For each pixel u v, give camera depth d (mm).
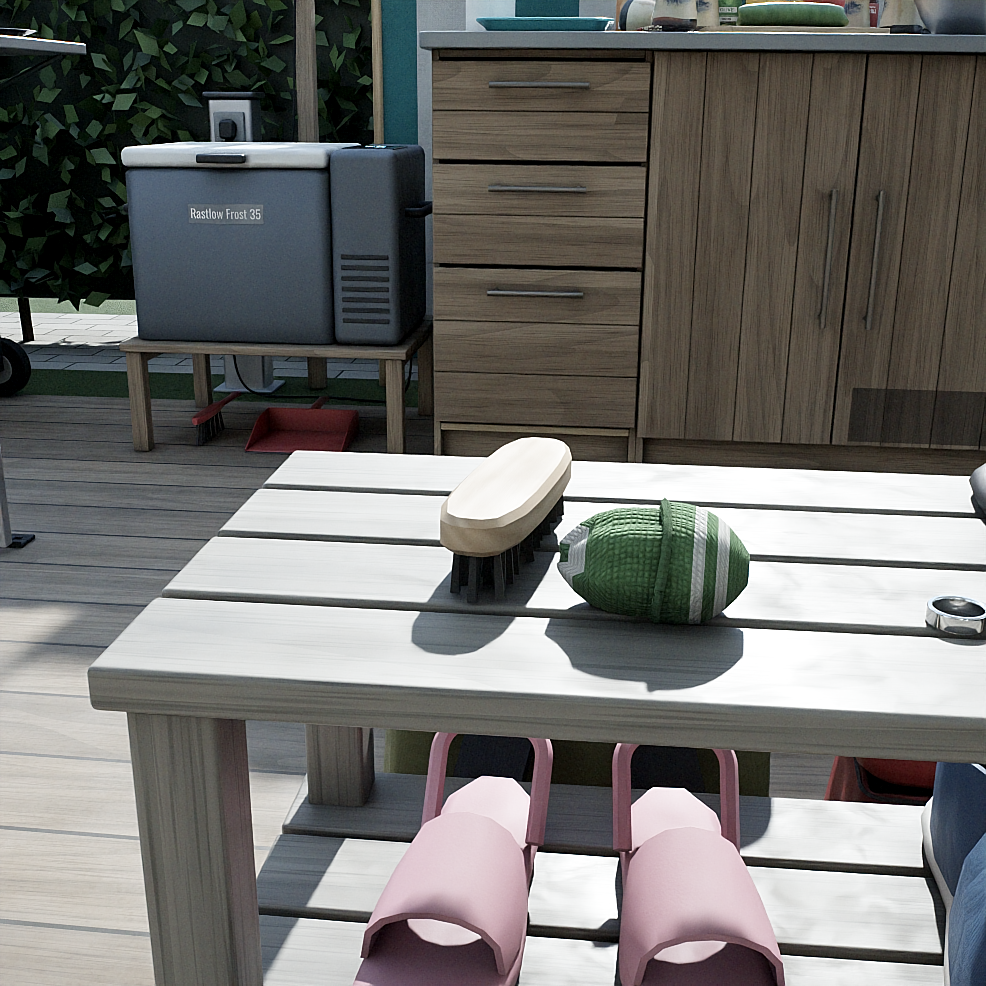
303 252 2455
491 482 515
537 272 2346
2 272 3529
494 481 516
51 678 1577
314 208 2424
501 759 781
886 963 584
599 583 455
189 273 2494
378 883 643
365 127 3228
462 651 439
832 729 399
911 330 2303
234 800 458
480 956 553
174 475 2436
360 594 488
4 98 3367
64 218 3377
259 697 419
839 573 514
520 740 781
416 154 2604
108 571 1938
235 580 501
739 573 453
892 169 2215
